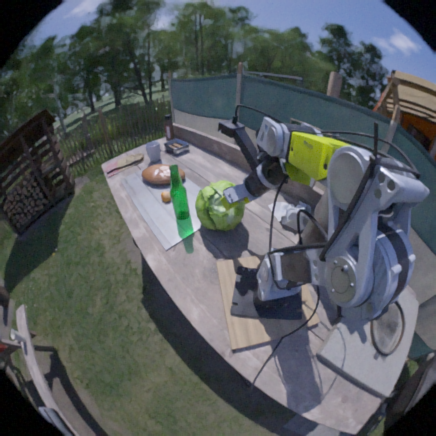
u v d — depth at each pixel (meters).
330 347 0.259
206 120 1.182
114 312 1.005
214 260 0.467
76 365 0.573
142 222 0.555
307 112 0.629
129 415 0.411
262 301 0.313
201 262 0.461
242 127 0.313
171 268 0.444
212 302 0.384
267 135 0.225
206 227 0.491
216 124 1.146
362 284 0.077
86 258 1.313
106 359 0.717
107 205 1.839
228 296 0.380
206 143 0.916
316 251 0.152
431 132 1.307
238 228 0.548
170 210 0.593
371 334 0.247
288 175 0.258
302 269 0.174
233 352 0.298
